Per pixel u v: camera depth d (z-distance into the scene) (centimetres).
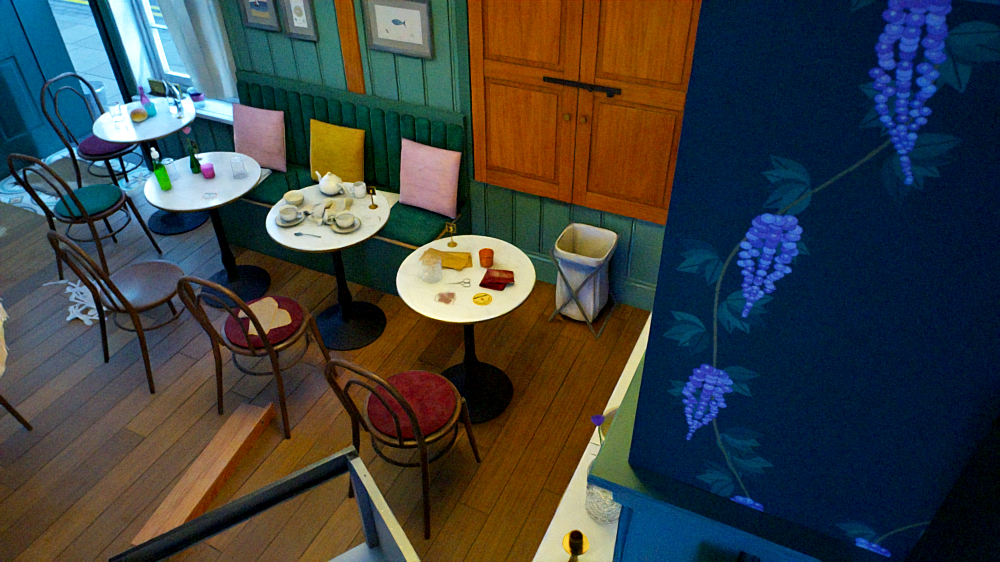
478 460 316.6
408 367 365.9
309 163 439.3
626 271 391.1
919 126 57.6
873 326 69.7
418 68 374.8
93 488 311.1
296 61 410.4
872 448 78.2
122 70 481.7
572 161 360.9
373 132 401.1
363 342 378.8
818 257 68.1
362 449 325.0
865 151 60.6
